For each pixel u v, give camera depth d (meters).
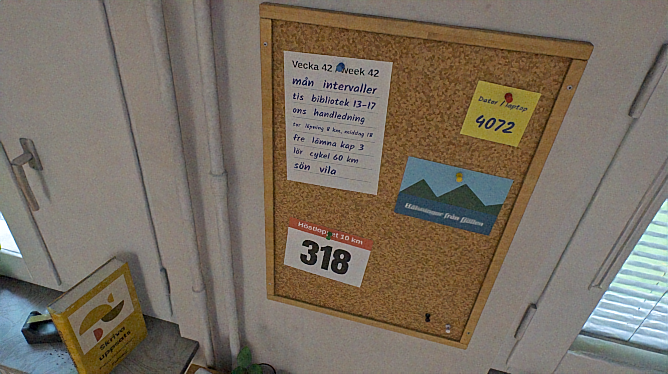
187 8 0.589
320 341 0.927
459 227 0.654
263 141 0.656
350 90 0.578
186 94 0.667
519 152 0.566
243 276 0.874
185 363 1.005
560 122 0.525
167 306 1.039
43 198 0.933
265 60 0.582
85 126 0.783
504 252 0.652
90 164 0.835
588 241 0.644
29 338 1.006
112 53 0.687
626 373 0.769
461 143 0.580
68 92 0.749
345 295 0.807
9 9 0.686
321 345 0.934
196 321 1.011
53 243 1.041
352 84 0.573
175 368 0.992
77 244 0.994
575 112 0.531
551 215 0.617
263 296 0.893
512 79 0.518
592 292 0.692
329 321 0.881
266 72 0.591
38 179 0.901
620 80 0.499
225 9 0.575
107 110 0.748
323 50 0.559
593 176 0.600
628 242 0.620
